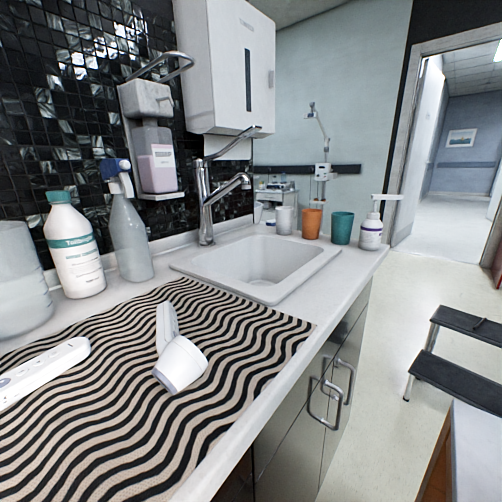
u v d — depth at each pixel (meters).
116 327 0.387
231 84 0.647
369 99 2.764
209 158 0.647
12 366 0.316
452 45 2.244
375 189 2.997
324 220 3.524
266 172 3.837
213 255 0.688
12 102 0.430
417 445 1.006
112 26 0.521
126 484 0.196
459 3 2.151
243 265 0.800
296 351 0.328
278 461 0.417
